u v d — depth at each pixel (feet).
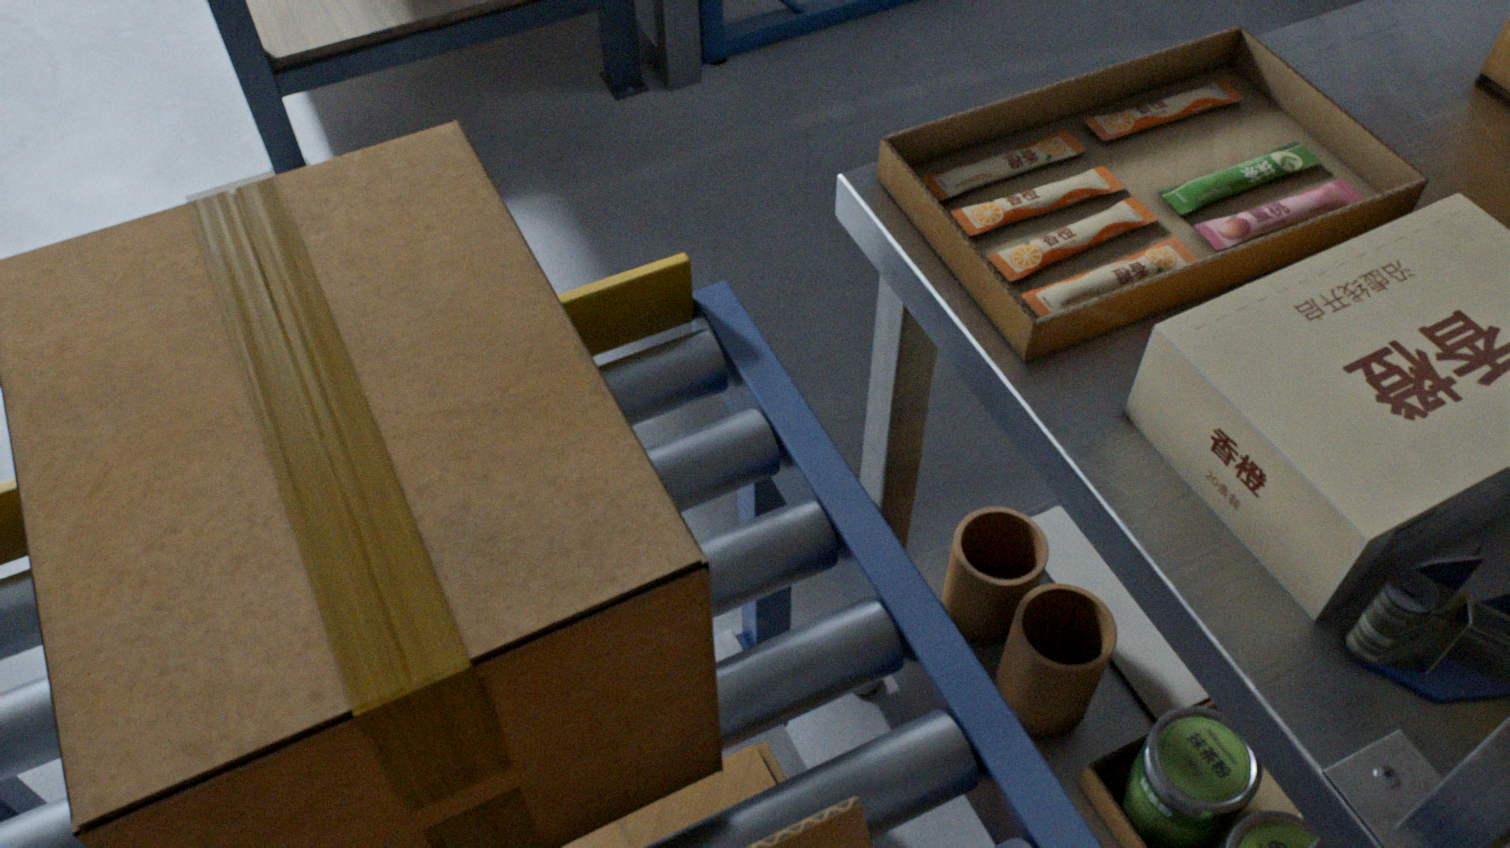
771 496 3.219
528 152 6.574
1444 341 2.167
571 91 6.898
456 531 1.767
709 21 6.776
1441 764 1.944
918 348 3.115
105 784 1.537
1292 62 3.080
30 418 1.904
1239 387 2.107
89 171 6.519
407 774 1.757
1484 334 2.176
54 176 6.497
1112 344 2.502
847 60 7.048
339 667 1.635
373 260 2.112
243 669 1.634
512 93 6.893
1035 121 2.899
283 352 1.980
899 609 2.533
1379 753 1.943
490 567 1.729
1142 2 7.371
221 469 1.839
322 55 6.001
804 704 2.442
